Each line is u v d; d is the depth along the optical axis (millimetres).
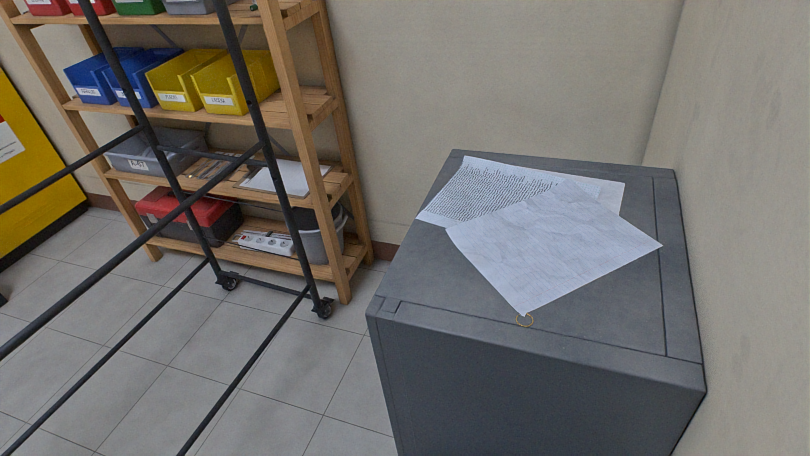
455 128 1500
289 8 1224
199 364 1697
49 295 2074
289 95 1295
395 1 1311
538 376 638
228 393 1346
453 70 1380
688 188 780
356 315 1804
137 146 1958
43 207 2338
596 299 666
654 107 1249
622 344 604
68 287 2104
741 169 550
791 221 410
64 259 2269
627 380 579
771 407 395
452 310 678
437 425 832
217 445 1448
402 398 814
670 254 720
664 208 807
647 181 872
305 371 1628
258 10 1235
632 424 632
